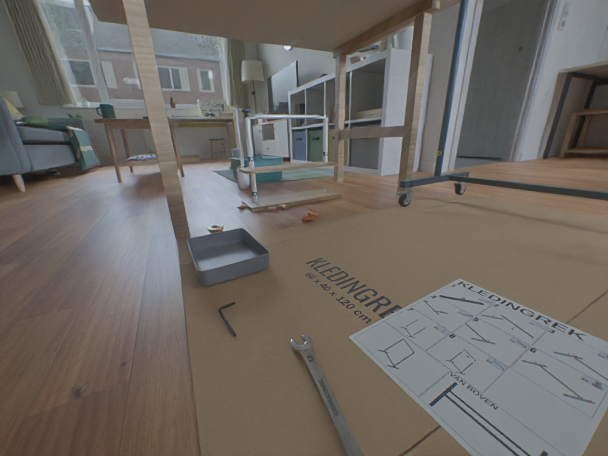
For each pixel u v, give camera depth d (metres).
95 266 0.591
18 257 0.657
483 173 1.683
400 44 1.588
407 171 1.107
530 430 0.231
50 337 0.375
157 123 0.638
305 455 0.220
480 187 1.265
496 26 2.326
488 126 2.532
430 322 0.368
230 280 0.502
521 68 2.225
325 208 1.000
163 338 0.364
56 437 0.245
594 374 0.281
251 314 0.401
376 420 0.245
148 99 0.615
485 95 2.505
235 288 0.474
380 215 0.872
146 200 1.269
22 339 0.373
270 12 0.955
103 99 3.594
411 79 1.001
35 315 0.426
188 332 0.368
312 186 1.465
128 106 3.745
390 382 0.282
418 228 0.738
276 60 3.648
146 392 0.286
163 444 0.236
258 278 0.505
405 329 0.357
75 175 2.530
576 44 2.141
